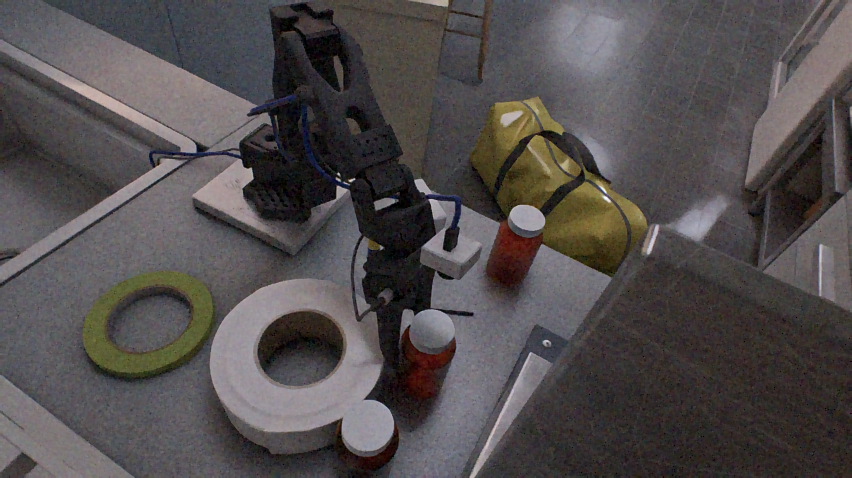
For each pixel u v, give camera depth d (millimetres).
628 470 154
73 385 455
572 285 609
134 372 458
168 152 666
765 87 2961
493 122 1873
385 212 424
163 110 723
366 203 403
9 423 305
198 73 1634
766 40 3416
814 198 2096
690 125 2575
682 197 2181
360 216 415
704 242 2011
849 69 1764
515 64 2750
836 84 1810
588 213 1602
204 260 563
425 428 472
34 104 828
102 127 727
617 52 3006
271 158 573
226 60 1715
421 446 460
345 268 581
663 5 3583
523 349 527
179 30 1497
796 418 107
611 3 3483
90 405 446
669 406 125
